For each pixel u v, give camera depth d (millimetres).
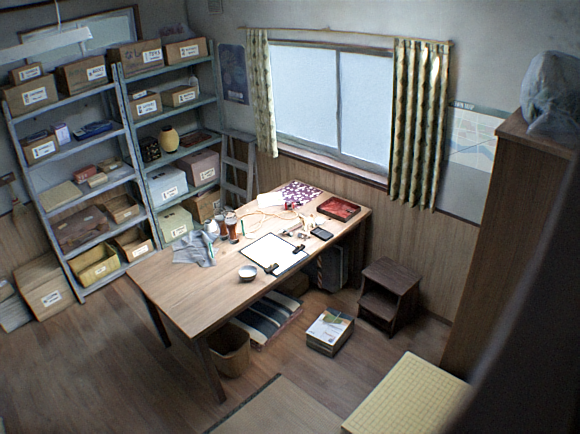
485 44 1640
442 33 1776
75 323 2791
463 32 1692
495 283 1176
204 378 2377
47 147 2415
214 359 2337
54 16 2359
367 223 2777
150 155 3122
